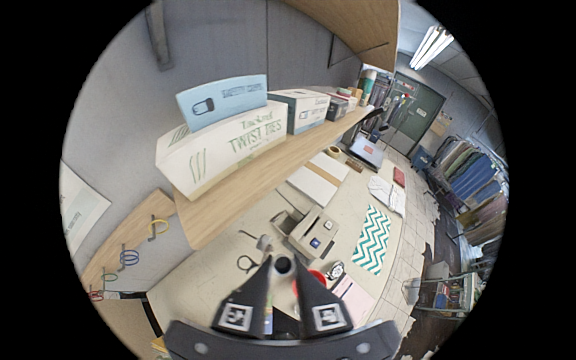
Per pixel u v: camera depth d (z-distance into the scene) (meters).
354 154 0.780
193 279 0.302
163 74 0.078
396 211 0.485
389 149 2.729
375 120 2.556
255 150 0.166
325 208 0.530
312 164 0.669
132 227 0.125
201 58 0.103
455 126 0.892
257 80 0.106
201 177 0.118
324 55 0.268
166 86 0.094
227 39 0.103
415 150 2.231
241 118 0.116
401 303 0.613
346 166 0.721
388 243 0.405
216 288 0.300
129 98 0.056
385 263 0.350
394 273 0.891
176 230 0.261
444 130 1.216
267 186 0.144
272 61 0.194
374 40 0.150
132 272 0.138
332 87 0.440
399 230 0.439
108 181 0.071
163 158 0.073
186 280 0.292
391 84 1.758
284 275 0.101
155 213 0.171
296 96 0.172
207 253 0.378
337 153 0.726
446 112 0.958
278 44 0.165
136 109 0.075
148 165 0.136
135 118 0.081
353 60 0.395
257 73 0.196
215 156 0.119
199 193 0.127
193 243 0.094
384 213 0.507
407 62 1.041
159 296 0.208
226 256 0.382
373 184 0.625
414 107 1.672
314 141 0.212
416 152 2.086
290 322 0.242
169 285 0.256
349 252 0.401
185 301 0.236
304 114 0.201
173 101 0.119
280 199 0.555
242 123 0.121
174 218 0.240
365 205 0.540
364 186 0.620
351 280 0.324
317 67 0.295
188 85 0.121
